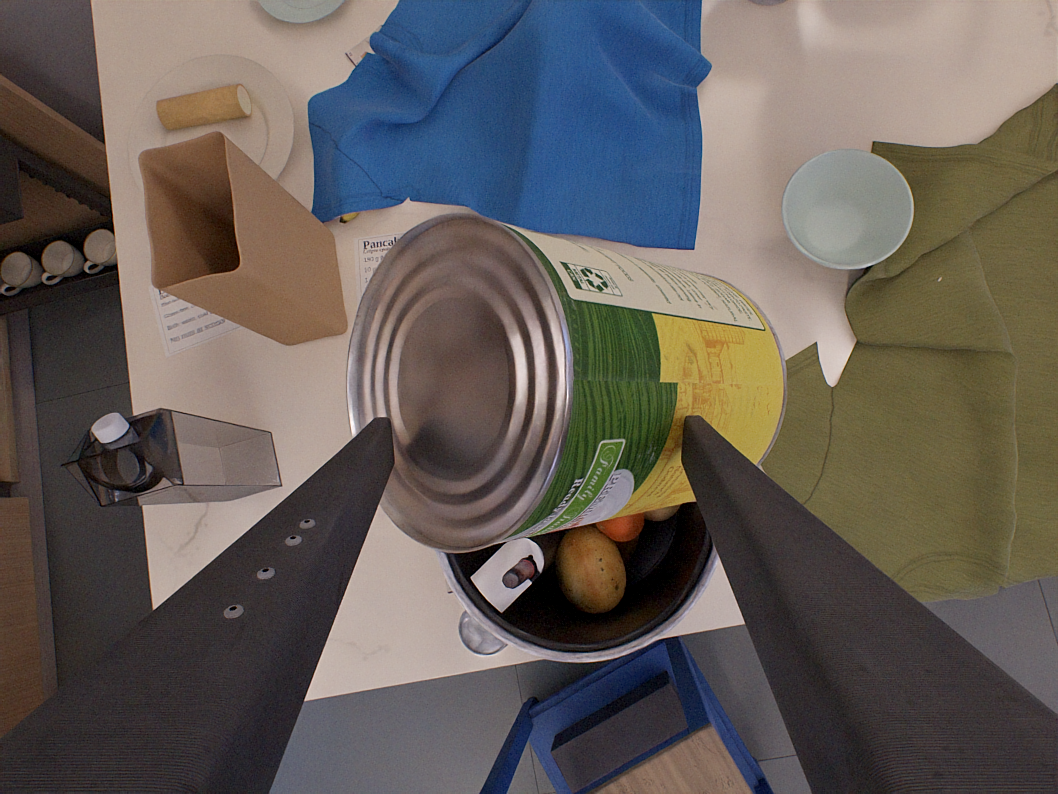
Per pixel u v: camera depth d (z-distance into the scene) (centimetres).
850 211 78.9
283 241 71.8
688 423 16.0
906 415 76.2
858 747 7.6
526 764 164.0
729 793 84.3
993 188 76.4
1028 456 74.0
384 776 167.8
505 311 14.6
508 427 14.5
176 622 9.5
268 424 85.9
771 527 11.6
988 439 73.6
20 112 128.9
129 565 183.6
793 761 156.7
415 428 16.8
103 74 96.0
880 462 75.9
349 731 170.4
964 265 76.1
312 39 92.5
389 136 88.2
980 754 7.4
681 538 66.2
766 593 10.5
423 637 79.9
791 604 9.8
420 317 16.6
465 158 86.9
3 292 163.6
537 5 75.1
